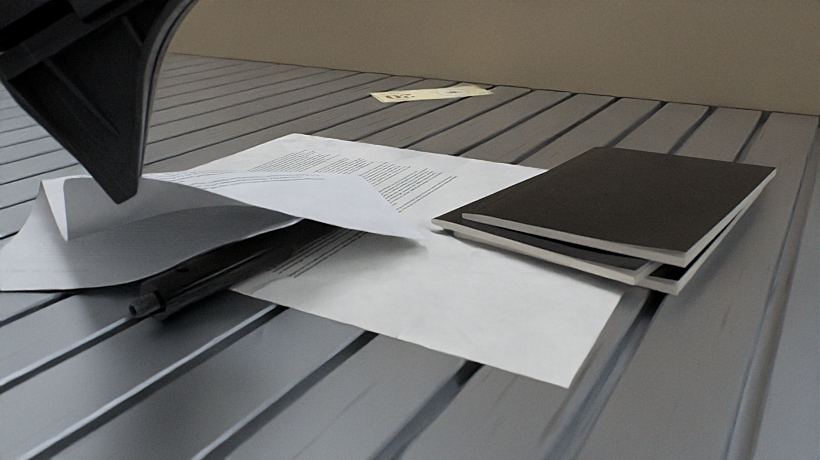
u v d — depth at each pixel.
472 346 0.338
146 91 0.337
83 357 0.332
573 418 0.289
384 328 0.354
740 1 0.787
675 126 0.746
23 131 0.746
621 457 0.264
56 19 0.341
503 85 0.972
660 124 0.755
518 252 0.439
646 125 0.751
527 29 0.927
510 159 0.636
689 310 0.370
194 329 0.356
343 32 1.084
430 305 0.377
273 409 0.301
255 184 0.466
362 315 0.367
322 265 0.425
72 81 0.324
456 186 0.564
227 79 1.036
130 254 0.440
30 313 0.382
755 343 0.341
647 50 0.856
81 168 0.619
